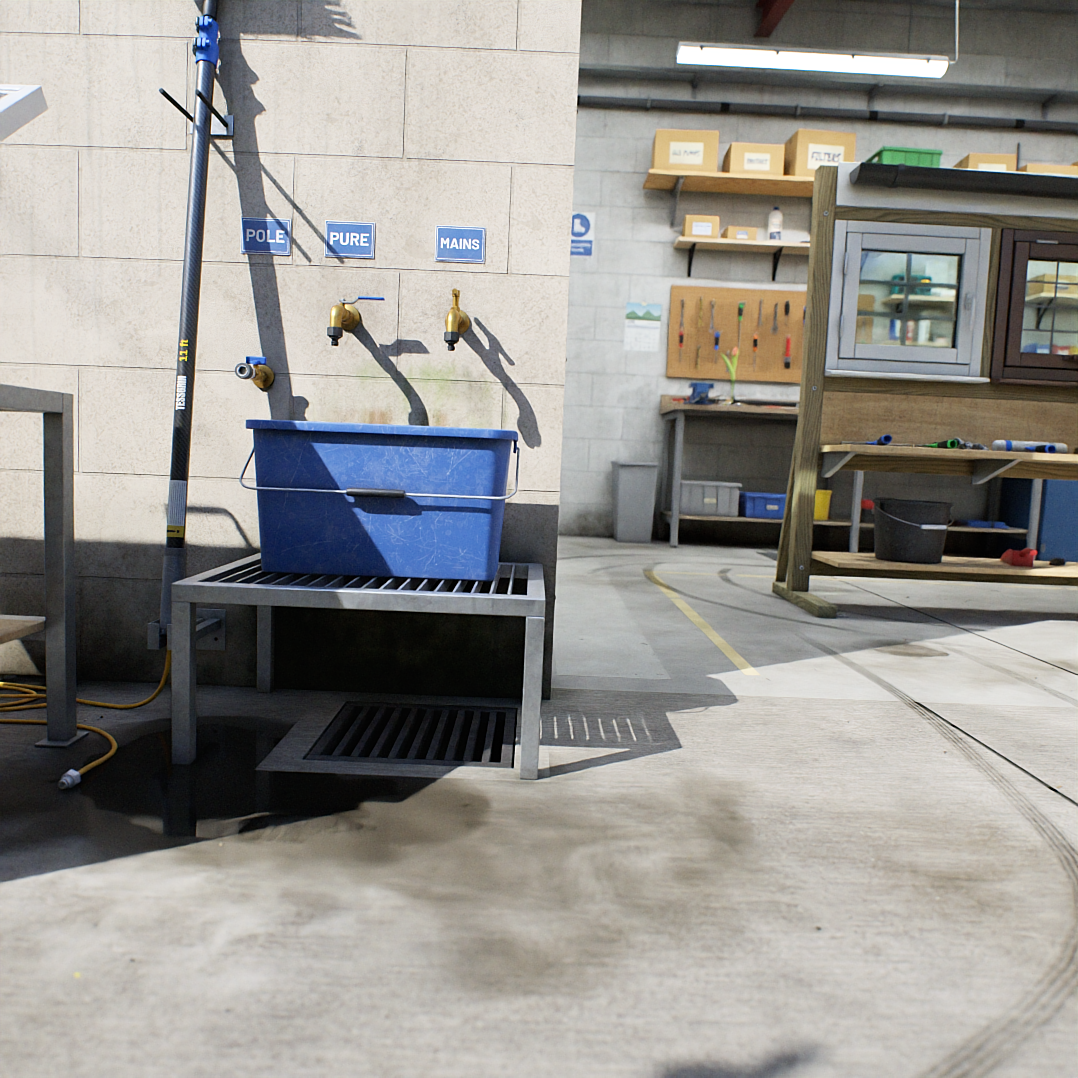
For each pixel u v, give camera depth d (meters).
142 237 1.796
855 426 3.360
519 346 1.821
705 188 5.743
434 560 1.540
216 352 1.819
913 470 3.383
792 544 3.430
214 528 1.855
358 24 1.757
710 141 5.481
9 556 1.858
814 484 3.381
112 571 1.862
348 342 1.819
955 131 5.824
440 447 1.506
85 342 1.816
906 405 3.353
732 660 2.352
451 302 1.812
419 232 1.798
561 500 6.053
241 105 1.771
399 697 1.862
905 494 6.059
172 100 1.645
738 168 5.514
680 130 5.483
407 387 1.828
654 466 5.598
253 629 1.876
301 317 1.813
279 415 1.833
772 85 5.760
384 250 1.801
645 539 5.672
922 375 3.274
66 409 1.435
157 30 1.756
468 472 1.514
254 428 1.495
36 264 1.800
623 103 5.740
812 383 3.344
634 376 5.973
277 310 1.812
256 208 1.791
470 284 1.808
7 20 1.752
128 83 1.766
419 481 1.516
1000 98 5.770
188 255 1.693
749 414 5.407
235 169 1.784
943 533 3.186
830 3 5.741
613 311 5.931
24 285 1.804
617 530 5.674
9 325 1.812
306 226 1.796
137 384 1.825
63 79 1.764
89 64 1.762
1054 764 1.594
